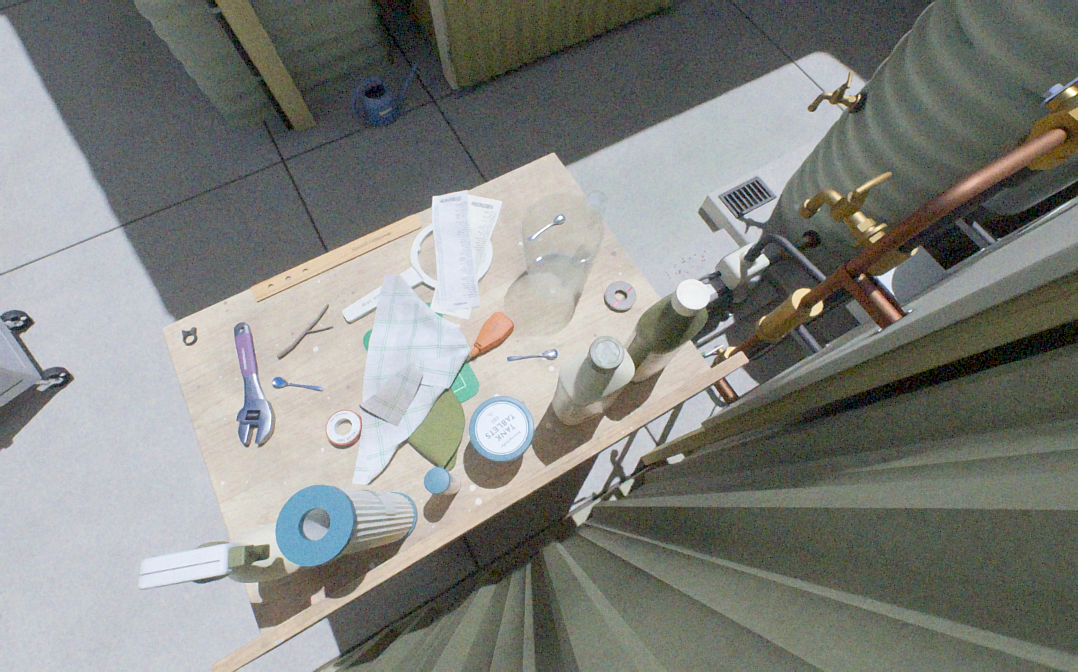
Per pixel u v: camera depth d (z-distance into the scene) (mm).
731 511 434
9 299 1663
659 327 539
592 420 686
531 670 405
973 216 986
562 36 2012
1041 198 1197
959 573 203
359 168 1889
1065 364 302
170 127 1944
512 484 653
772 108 2041
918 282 827
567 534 1304
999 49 971
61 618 1327
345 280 758
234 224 1788
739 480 657
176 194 1830
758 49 2166
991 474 271
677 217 1836
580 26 2033
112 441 1499
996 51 979
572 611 409
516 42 1917
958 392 377
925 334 410
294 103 1830
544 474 562
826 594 247
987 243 988
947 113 1101
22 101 1977
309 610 508
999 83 1001
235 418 678
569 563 682
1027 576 176
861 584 241
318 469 655
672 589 386
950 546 208
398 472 656
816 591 256
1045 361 318
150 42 2109
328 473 654
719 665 246
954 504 210
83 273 1704
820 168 1529
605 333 735
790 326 643
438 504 642
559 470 564
